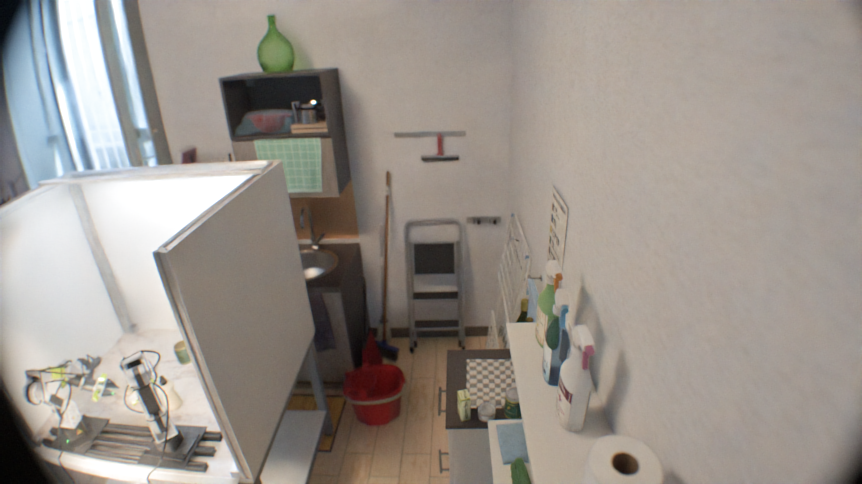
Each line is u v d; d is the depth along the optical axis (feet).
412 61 8.186
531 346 3.950
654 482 1.890
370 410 8.088
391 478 7.253
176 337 6.998
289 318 6.085
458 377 5.736
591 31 3.356
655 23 2.246
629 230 2.735
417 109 8.562
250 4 7.728
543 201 5.457
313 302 8.181
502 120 8.646
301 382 9.205
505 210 9.462
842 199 1.097
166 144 9.260
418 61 8.185
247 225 4.881
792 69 1.271
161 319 7.116
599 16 3.146
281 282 5.845
